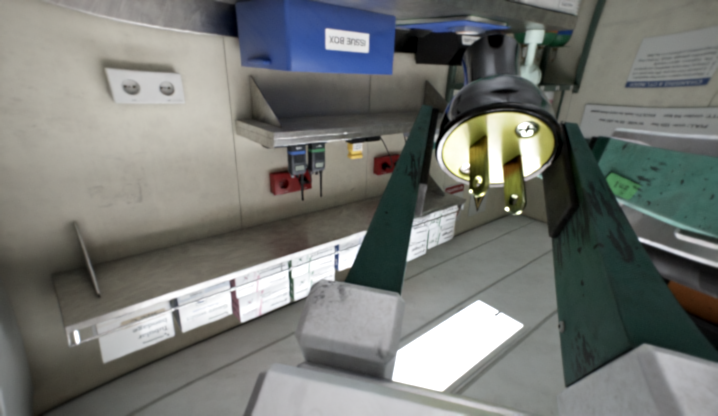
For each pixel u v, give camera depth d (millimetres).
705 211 132
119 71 1009
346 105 1558
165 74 1072
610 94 2298
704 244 145
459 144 104
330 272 1424
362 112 1626
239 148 1312
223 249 1250
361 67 1143
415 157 96
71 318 917
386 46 1187
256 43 1068
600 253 77
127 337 1029
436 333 1537
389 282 70
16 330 1042
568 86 2265
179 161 1198
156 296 996
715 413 55
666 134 173
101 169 1077
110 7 992
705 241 144
